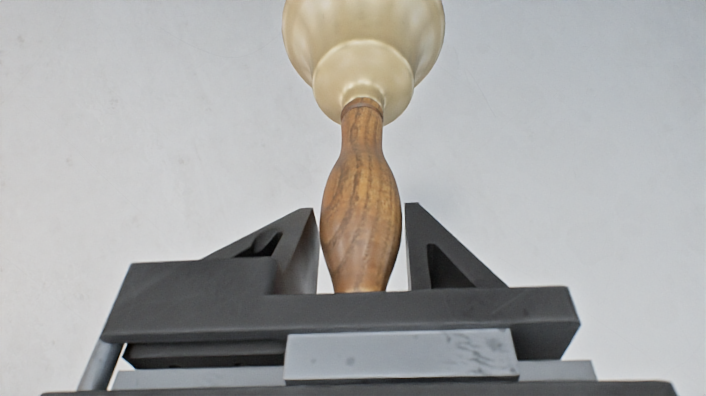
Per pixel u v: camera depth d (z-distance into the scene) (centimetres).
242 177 44.1
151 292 8.8
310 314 8.1
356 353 7.8
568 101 44.6
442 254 12.0
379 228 12.2
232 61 45.4
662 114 44.3
